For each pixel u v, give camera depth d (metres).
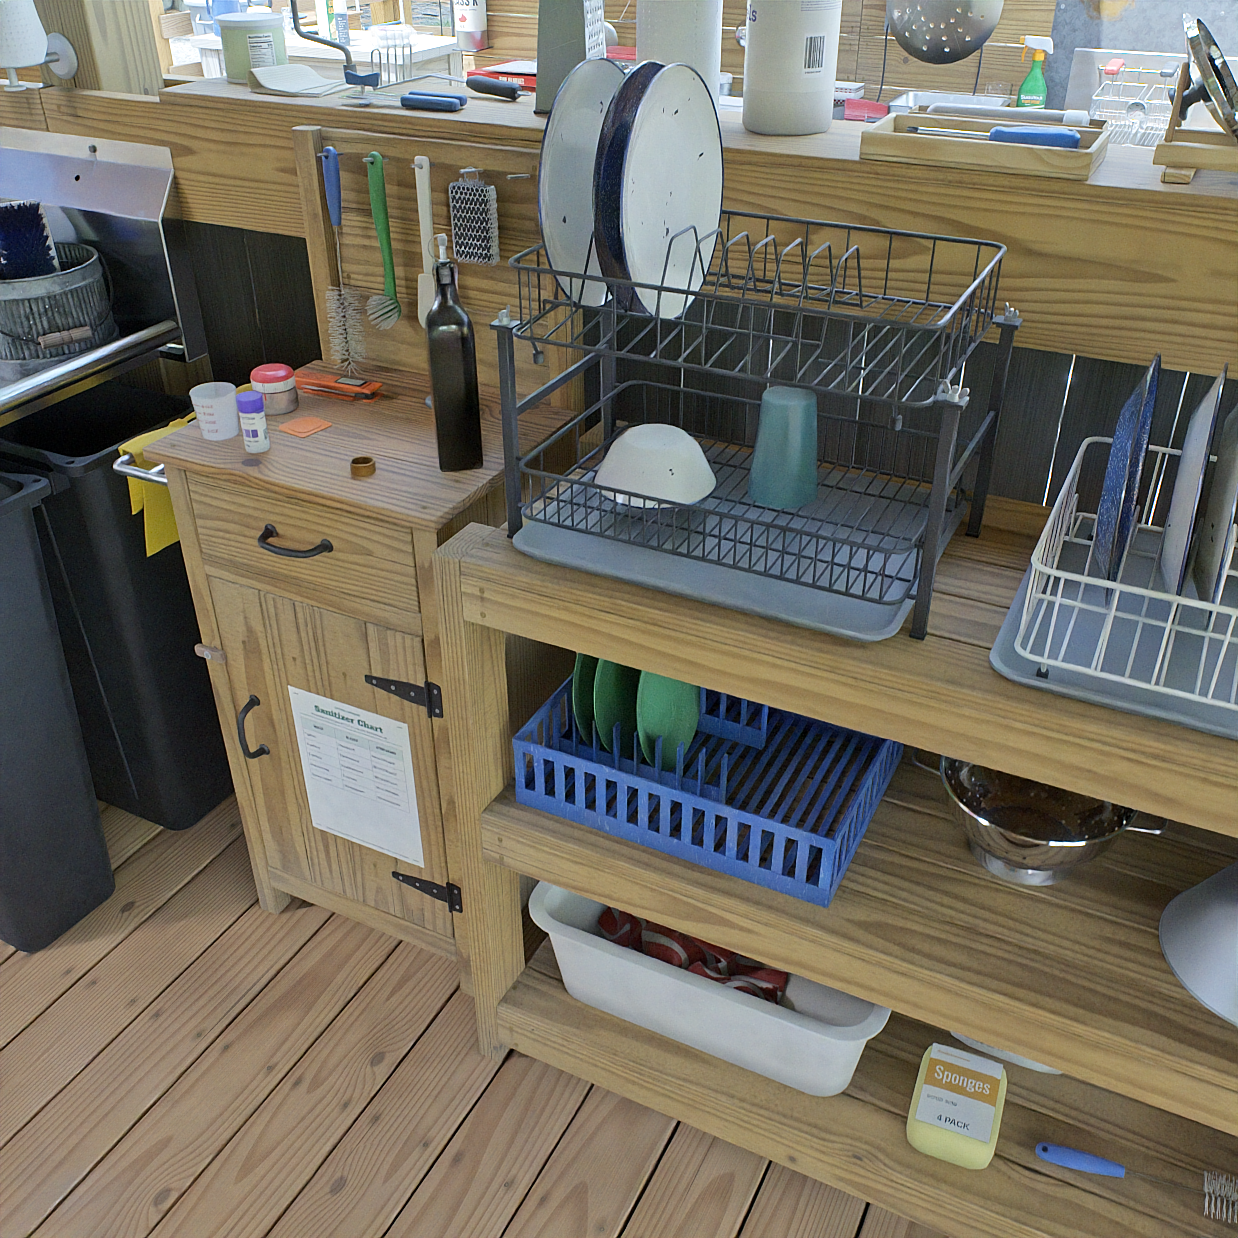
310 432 1.742
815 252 1.260
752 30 1.576
